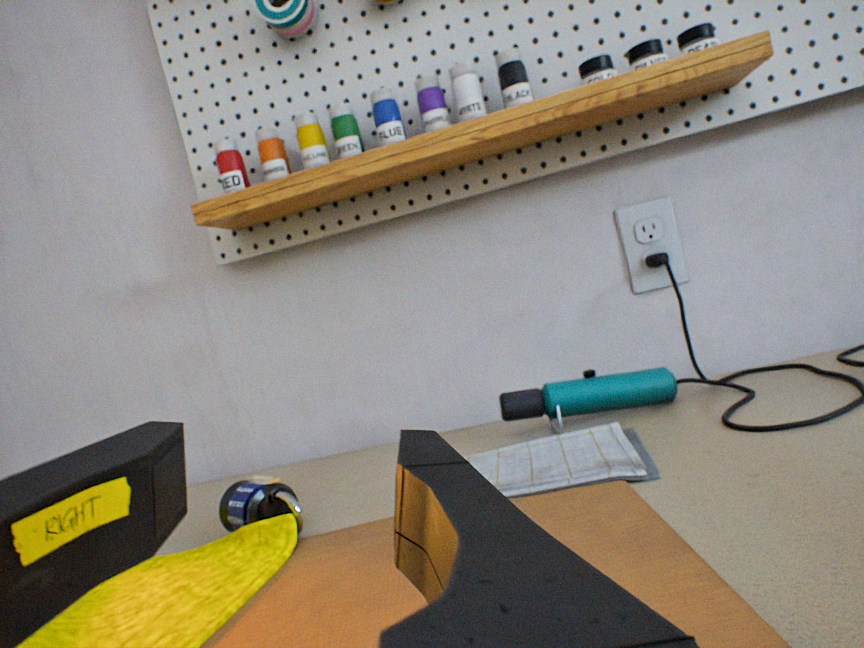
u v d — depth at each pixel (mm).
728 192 731
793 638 265
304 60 760
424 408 821
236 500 559
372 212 767
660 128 702
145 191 853
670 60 598
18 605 104
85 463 122
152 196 852
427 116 687
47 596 110
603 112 648
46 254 889
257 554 505
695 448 516
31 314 903
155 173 848
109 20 835
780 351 741
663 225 742
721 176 731
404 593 384
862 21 658
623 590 86
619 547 373
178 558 554
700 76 597
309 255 824
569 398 651
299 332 838
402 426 828
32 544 105
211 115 787
